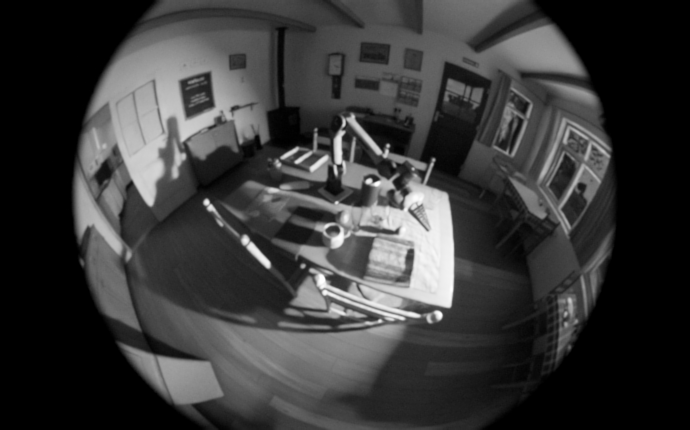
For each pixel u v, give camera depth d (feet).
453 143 7.866
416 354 2.361
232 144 6.974
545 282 2.074
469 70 4.854
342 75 7.862
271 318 2.966
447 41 4.364
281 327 2.837
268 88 8.579
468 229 5.584
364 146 2.041
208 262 3.692
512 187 4.350
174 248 3.588
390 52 6.157
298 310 3.262
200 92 4.487
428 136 8.372
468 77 5.151
